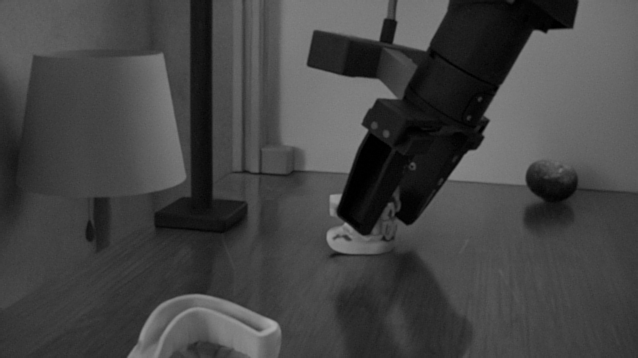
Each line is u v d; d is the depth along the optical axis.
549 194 0.769
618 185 0.821
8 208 1.381
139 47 1.856
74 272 0.553
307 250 0.614
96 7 1.642
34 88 1.243
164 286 0.531
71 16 1.546
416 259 0.597
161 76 1.290
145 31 1.881
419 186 0.636
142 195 1.926
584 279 0.556
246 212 0.705
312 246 0.624
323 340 0.452
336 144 0.881
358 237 0.602
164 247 0.614
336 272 0.566
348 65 0.566
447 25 0.559
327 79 0.870
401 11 0.839
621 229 0.683
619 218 0.718
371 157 0.573
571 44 0.806
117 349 0.433
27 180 1.246
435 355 0.434
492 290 0.534
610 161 0.818
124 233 1.841
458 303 0.510
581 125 0.819
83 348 0.432
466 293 0.528
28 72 1.415
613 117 0.810
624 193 0.815
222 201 0.705
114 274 0.551
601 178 0.824
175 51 1.905
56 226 1.544
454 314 0.492
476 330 0.468
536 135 0.831
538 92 0.823
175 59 1.909
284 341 0.450
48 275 1.524
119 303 0.499
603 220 0.711
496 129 0.839
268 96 0.889
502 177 0.847
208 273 0.558
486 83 0.558
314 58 0.572
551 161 0.785
